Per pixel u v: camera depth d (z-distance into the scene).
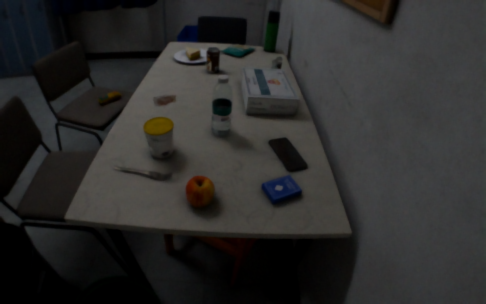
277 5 2.510
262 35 3.032
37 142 1.021
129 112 0.945
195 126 0.908
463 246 0.310
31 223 0.871
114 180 0.692
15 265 0.897
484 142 0.286
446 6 0.333
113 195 0.654
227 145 0.846
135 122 0.900
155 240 1.355
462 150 0.331
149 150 0.796
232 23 1.992
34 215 0.864
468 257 0.296
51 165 1.059
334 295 0.752
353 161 0.719
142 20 2.857
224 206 0.666
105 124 1.351
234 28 2.018
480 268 0.269
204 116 0.959
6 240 0.816
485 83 0.278
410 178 0.463
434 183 0.394
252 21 2.936
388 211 0.531
